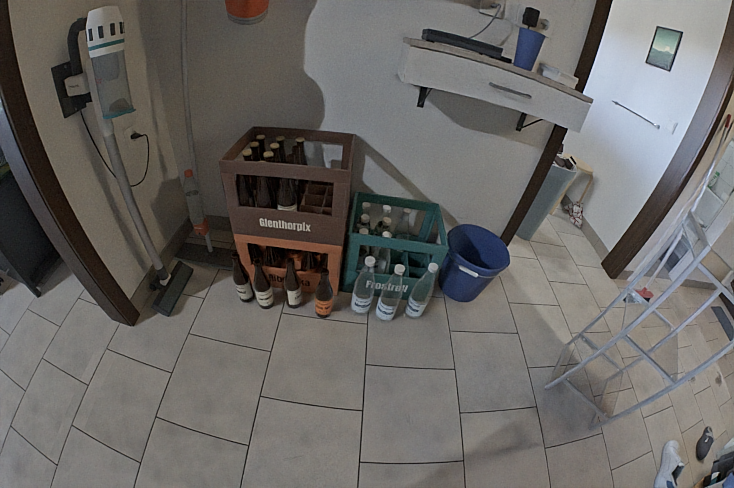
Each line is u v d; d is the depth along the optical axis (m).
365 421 0.790
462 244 1.257
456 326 1.096
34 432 0.444
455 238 1.217
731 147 1.224
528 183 1.059
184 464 0.589
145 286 0.973
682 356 0.948
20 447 0.373
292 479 0.627
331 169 0.760
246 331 0.977
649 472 0.528
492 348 1.026
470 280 1.066
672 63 0.803
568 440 0.718
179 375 0.799
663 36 0.800
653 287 1.405
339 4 0.683
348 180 0.781
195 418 0.706
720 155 0.690
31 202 0.462
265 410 0.775
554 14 0.600
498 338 1.063
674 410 0.711
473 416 0.815
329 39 0.765
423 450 0.727
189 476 0.566
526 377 0.928
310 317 1.064
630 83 1.203
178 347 0.875
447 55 0.602
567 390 0.876
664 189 1.002
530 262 1.447
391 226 1.285
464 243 1.254
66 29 0.360
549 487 0.596
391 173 1.099
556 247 1.590
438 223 1.095
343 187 0.798
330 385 0.871
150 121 0.863
